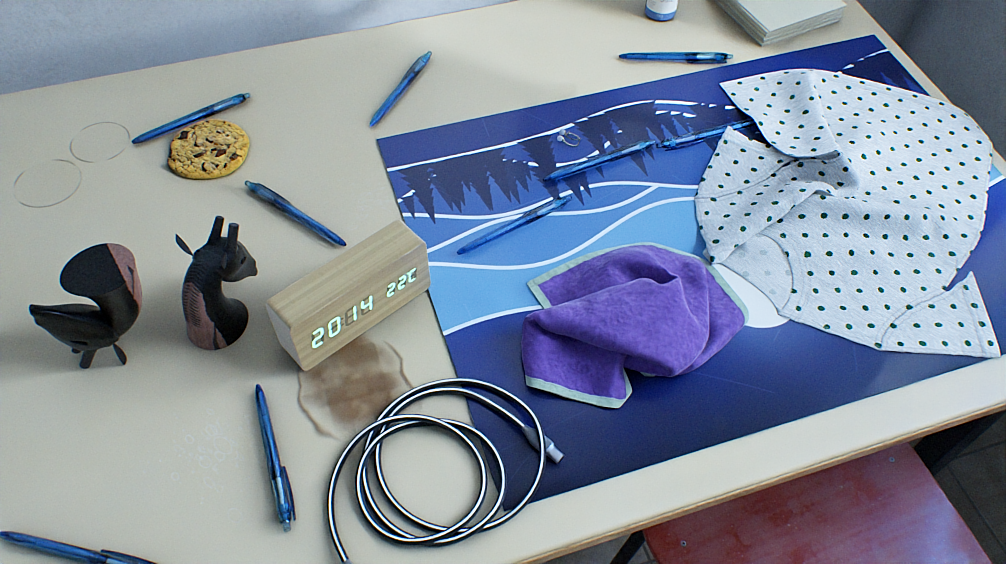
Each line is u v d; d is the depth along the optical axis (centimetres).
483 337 78.9
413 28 105.7
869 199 90.2
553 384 75.1
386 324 79.7
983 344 79.7
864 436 74.2
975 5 132.4
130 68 104.1
